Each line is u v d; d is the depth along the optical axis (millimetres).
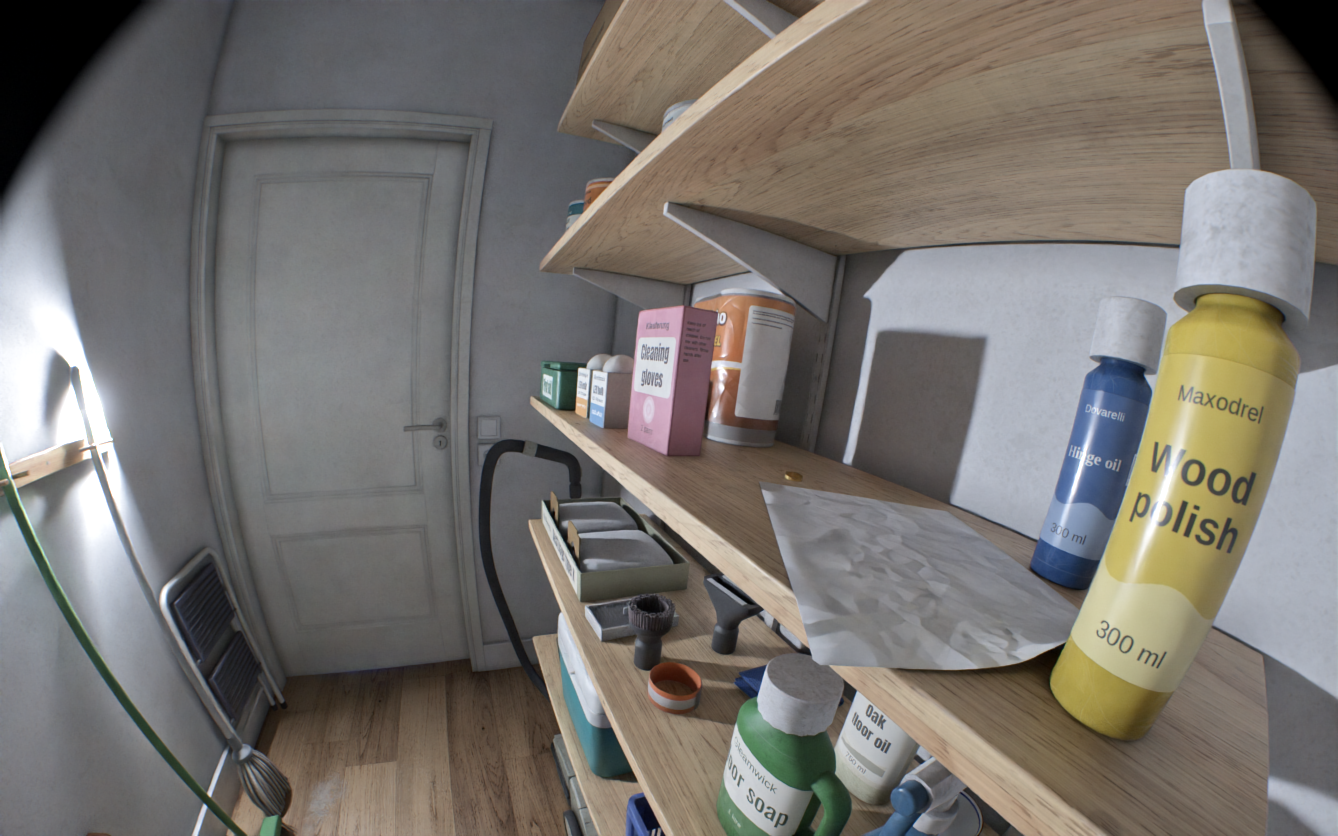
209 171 701
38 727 319
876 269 551
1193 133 114
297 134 822
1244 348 81
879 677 181
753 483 443
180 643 816
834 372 652
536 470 1645
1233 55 52
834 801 314
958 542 349
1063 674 155
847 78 192
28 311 284
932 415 511
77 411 465
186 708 824
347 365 1242
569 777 1171
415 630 1708
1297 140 69
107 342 525
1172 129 121
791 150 302
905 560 292
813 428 689
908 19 130
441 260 1253
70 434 452
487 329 1367
